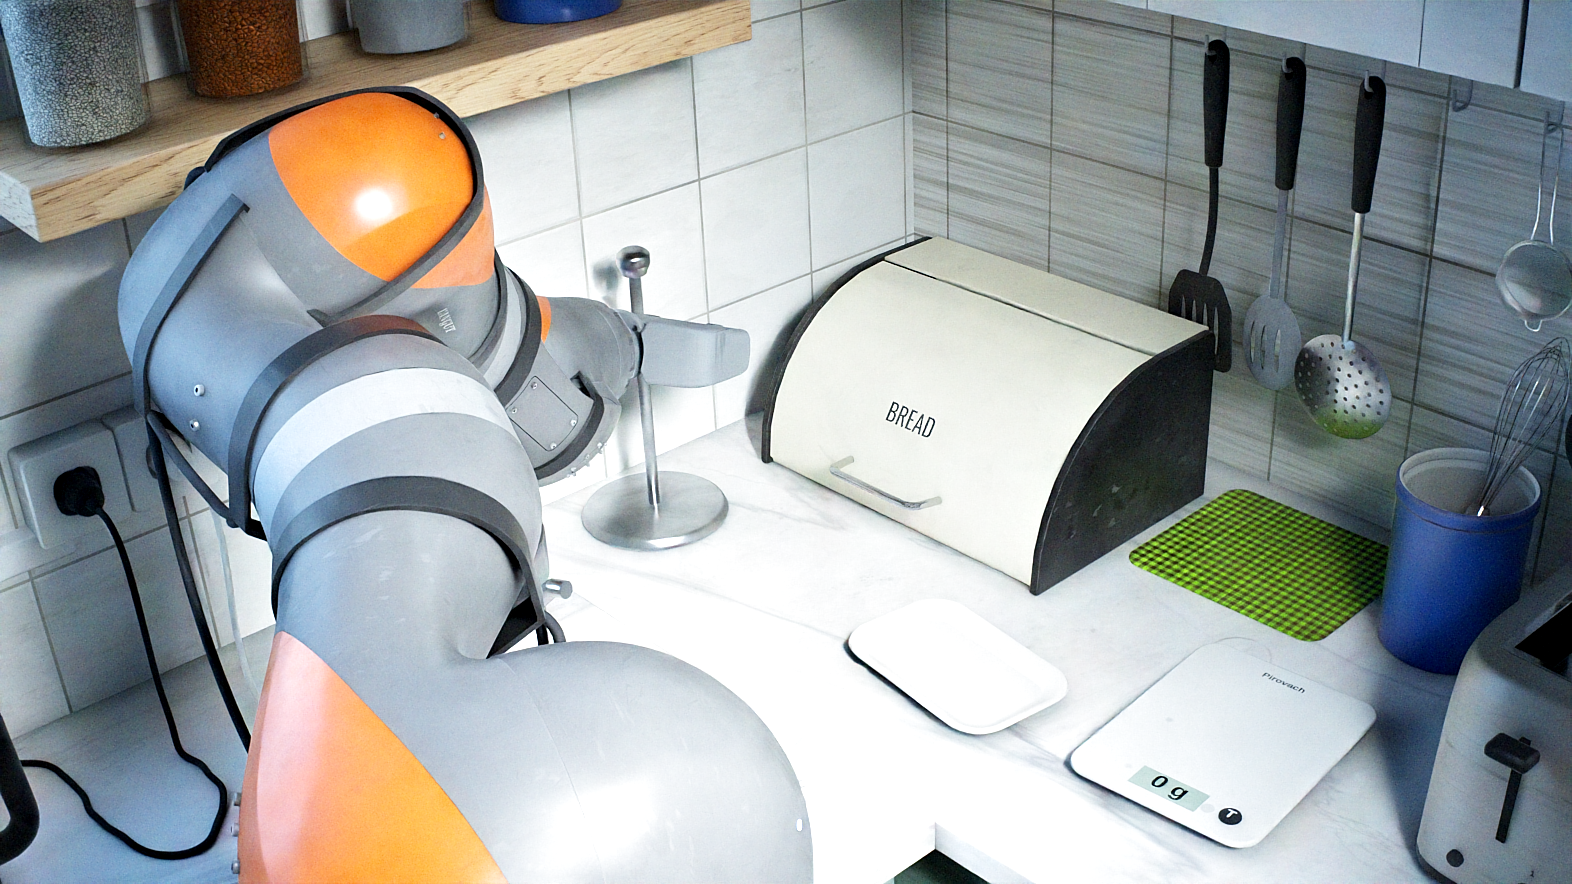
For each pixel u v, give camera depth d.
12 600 1.381
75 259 1.331
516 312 1.169
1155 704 1.382
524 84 1.337
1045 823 1.285
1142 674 1.450
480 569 0.781
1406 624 1.425
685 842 0.662
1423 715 1.375
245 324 0.884
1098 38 1.712
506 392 1.177
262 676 1.495
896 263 1.825
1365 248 1.559
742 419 1.910
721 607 1.573
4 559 1.340
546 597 1.314
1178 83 1.657
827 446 1.739
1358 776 1.311
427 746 0.659
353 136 0.922
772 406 1.791
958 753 1.367
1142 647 1.486
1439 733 1.352
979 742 1.378
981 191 1.910
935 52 1.888
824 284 1.939
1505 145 1.415
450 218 0.952
